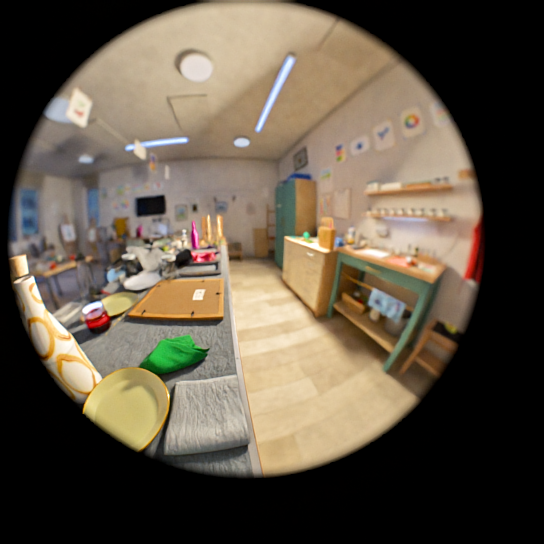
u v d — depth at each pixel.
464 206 0.342
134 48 0.451
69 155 1.533
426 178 0.608
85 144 1.493
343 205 1.673
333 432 0.307
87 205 2.959
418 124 0.523
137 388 0.138
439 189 0.496
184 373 0.198
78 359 0.098
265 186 3.829
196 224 3.655
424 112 0.428
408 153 0.709
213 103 1.491
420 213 0.661
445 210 0.460
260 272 2.861
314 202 2.263
